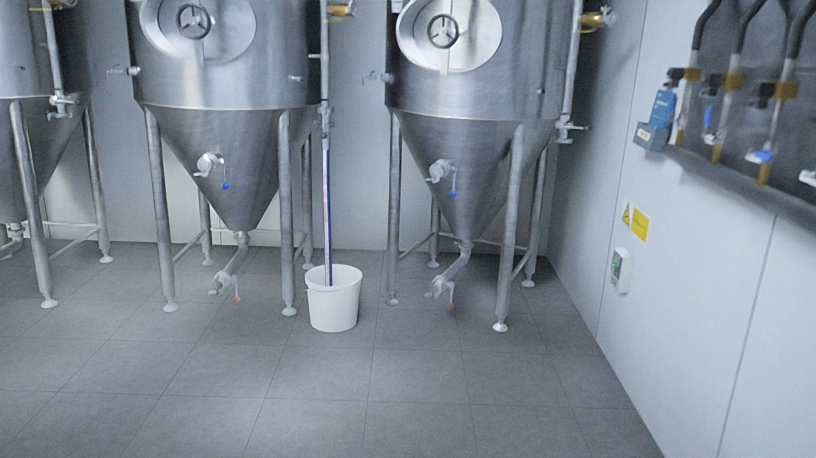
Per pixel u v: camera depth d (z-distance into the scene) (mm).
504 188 2891
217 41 2568
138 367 2488
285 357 2605
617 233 2622
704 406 1831
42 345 2622
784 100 1381
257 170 2831
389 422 2208
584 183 3127
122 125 3622
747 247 1633
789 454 1429
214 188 2880
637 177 2420
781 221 1490
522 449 2094
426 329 2895
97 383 2369
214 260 3613
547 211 3808
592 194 2988
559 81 2615
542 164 3194
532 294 3325
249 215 3034
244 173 2814
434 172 2595
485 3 2358
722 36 1787
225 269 2904
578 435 2179
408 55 2547
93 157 3326
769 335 1523
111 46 3475
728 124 1736
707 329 1829
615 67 2721
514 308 3149
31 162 2754
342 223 3828
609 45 2813
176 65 2475
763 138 1564
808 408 1369
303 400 2316
